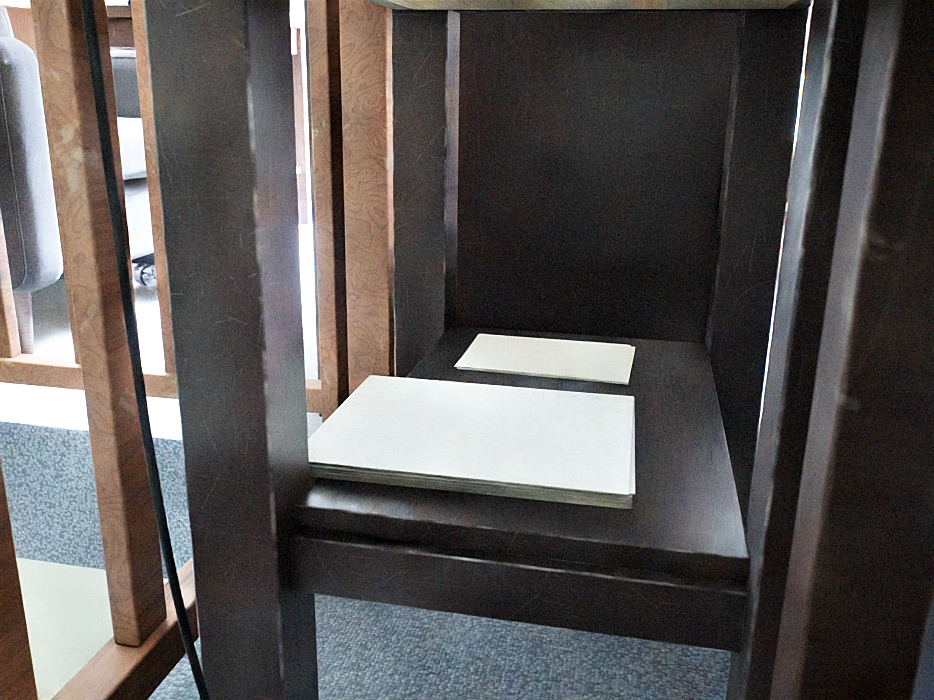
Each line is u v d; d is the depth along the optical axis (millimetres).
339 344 1064
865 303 333
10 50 1512
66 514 1399
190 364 552
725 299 957
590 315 1266
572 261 1249
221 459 568
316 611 890
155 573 682
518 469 635
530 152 1217
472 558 576
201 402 559
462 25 1187
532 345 977
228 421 559
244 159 505
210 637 613
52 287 2261
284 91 537
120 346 612
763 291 946
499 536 578
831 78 428
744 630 547
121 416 620
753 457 1003
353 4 1063
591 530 576
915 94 309
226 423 559
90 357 601
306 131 3228
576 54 1167
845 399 345
